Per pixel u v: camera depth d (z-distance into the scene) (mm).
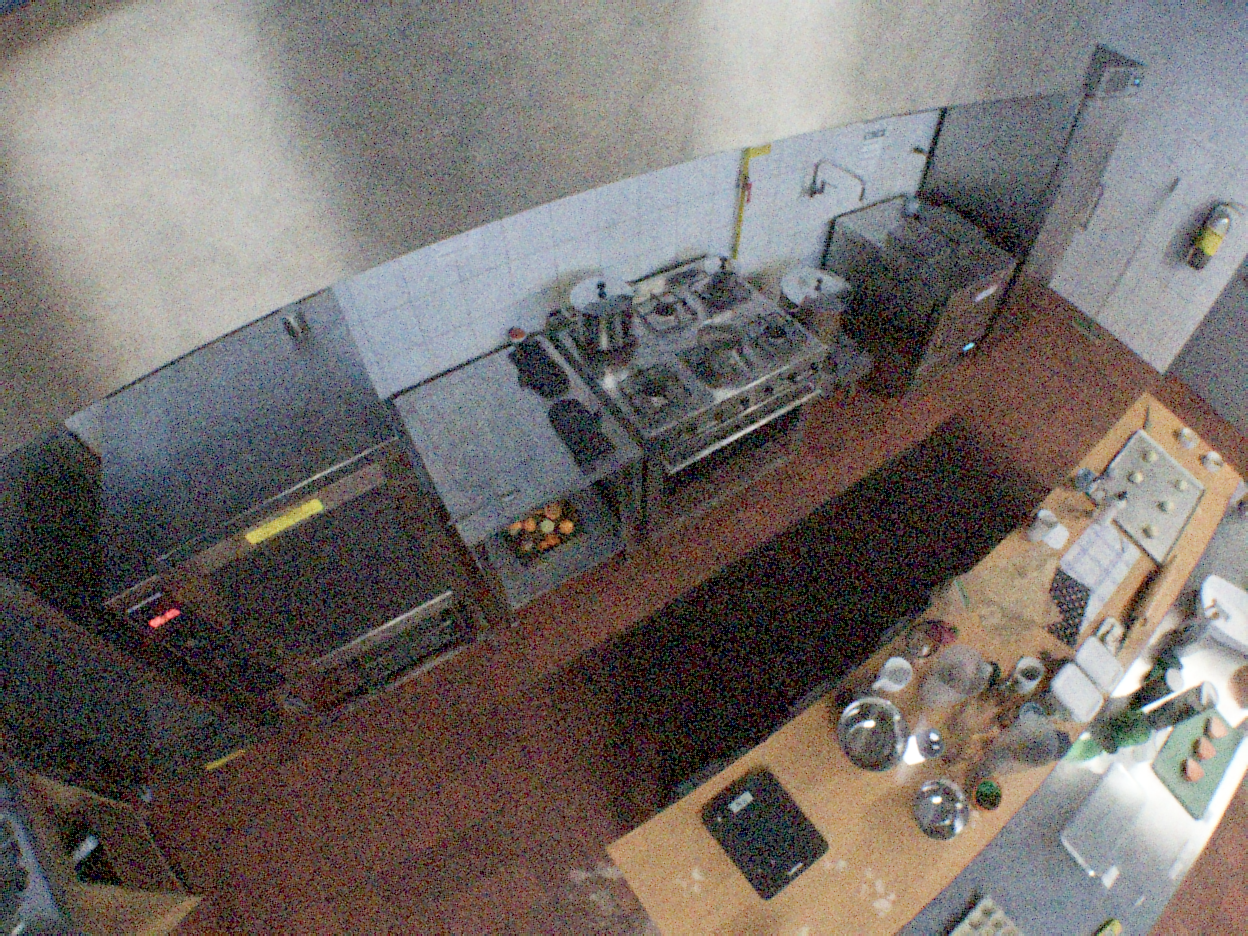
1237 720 1373
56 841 1283
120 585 1158
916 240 2836
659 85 869
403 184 768
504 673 2470
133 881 1505
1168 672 1318
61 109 440
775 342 2401
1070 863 1217
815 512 2938
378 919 1839
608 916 1881
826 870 1289
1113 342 3779
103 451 1414
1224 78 2281
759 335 2364
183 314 696
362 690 2408
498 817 2105
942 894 1220
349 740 2271
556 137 846
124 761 1663
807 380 2459
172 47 476
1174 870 1142
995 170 2823
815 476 3071
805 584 2701
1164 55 2531
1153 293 3402
